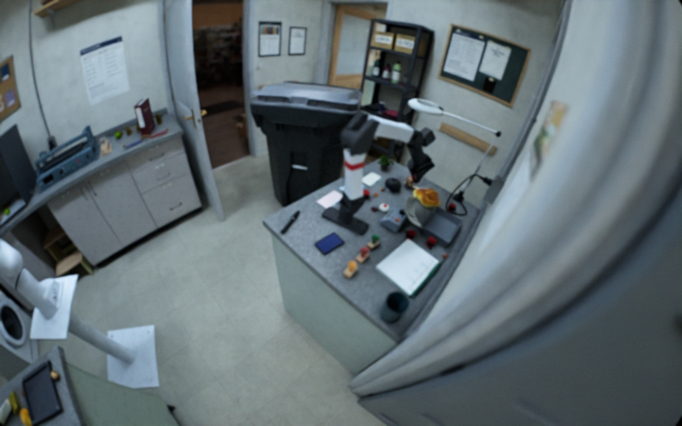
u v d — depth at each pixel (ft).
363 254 2.649
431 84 6.363
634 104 0.231
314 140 5.502
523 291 0.704
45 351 1.917
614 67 0.246
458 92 5.908
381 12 9.531
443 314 1.192
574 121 0.647
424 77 6.394
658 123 0.169
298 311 4.133
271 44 7.000
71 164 2.984
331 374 3.900
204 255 5.595
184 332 3.979
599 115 0.349
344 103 4.655
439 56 5.704
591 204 0.449
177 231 6.031
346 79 10.307
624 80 0.229
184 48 3.358
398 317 2.060
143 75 4.472
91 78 3.211
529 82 4.297
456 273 2.249
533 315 0.731
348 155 2.417
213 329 4.202
